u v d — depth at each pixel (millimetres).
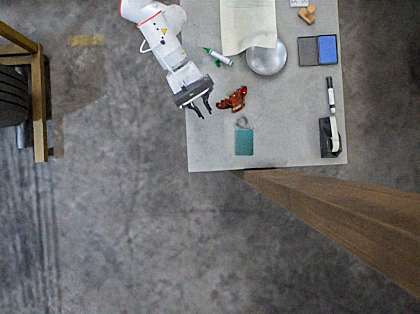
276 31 1135
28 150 2097
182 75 881
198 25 1157
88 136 2099
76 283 2079
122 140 2098
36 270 2081
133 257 2082
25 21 2115
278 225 2086
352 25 2113
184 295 2077
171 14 865
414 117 2100
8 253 2083
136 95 2104
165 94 2104
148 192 2091
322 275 2079
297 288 2077
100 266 2081
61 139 2098
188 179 2092
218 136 1148
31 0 2118
